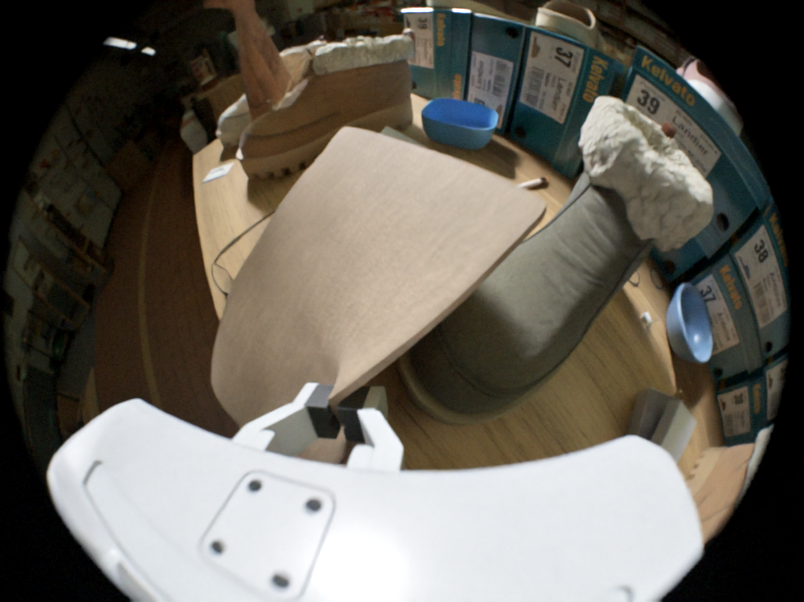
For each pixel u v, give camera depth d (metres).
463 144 0.259
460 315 0.115
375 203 0.111
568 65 0.130
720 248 0.091
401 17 2.001
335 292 0.114
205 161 0.343
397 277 0.088
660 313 0.179
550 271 0.108
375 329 0.085
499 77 0.217
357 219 0.114
